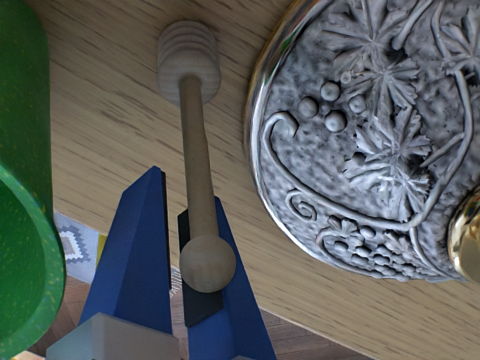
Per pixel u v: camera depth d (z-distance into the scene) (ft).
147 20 0.699
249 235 0.915
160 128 0.789
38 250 0.512
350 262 0.858
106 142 0.794
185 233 0.527
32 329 0.486
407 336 1.109
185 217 0.536
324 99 0.672
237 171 0.842
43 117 0.532
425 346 1.135
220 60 0.740
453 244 0.632
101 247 3.222
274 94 0.710
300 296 1.009
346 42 0.646
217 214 0.519
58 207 0.849
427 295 1.043
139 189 0.485
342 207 0.734
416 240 0.678
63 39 0.702
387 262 0.781
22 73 0.525
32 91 0.527
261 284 0.982
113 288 0.406
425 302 1.054
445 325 1.102
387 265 0.815
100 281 0.431
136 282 0.409
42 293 0.471
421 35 0.626
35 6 0.674
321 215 0.773
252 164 0.780
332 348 6.017
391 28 0.629
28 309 0.492
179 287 5.271
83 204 0.851
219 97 0.771
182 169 0.831
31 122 0.488
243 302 0.478
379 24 0.633
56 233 0.425
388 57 0.636
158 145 0.804
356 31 0.640
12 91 0.483
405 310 1.061
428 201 0.634
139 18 0.697
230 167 0.837
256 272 0.964
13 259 0.551
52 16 0.683
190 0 0.690
